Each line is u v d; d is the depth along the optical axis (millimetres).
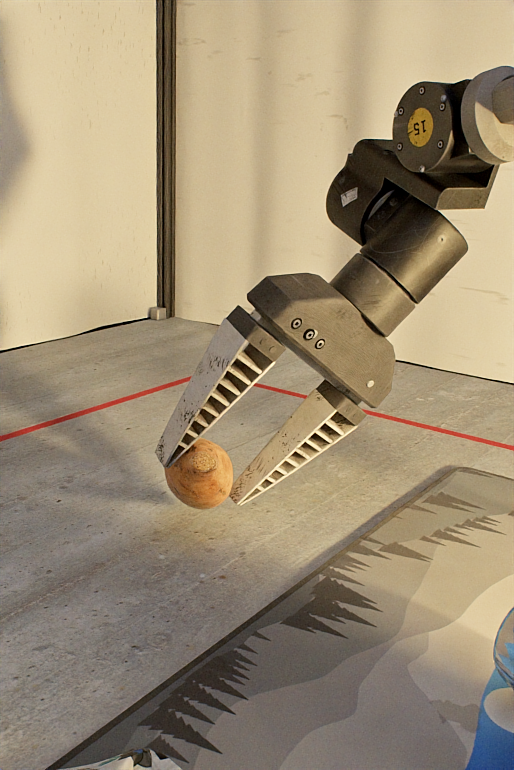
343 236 1152
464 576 578
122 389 973
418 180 548
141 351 1140
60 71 1103
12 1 1026
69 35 1105
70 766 395
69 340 1184
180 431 557
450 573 582
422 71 1033
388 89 1057
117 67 1190
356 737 421
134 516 659
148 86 1238
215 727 424
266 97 1171
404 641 502
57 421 861
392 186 585
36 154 1099
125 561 590
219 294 1297
